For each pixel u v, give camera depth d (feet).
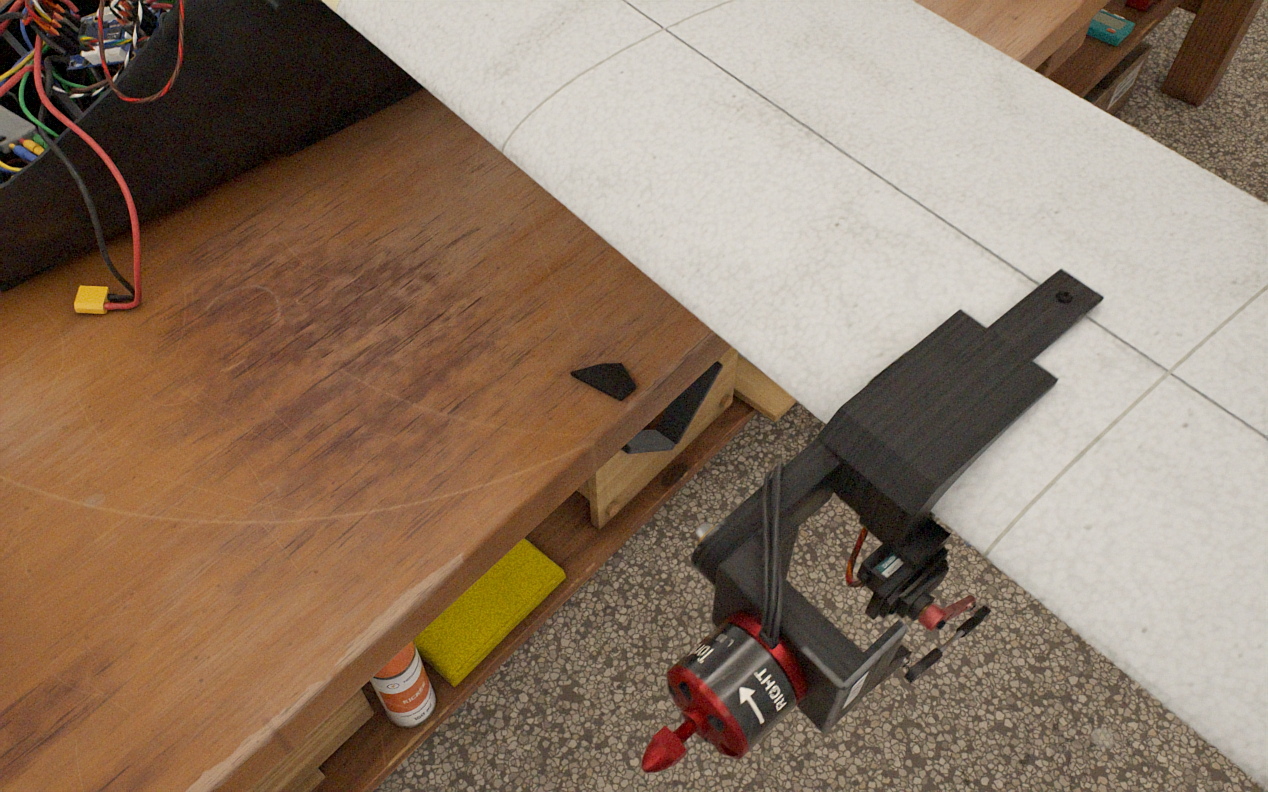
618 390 1.944
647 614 4.256
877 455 1.222
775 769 3.891
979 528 1.215
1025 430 1.245
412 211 2.250
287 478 1.854
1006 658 4.135
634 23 1.678
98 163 1.995
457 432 1.908
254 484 1.847
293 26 2.089
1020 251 1.410
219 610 1.707
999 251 1.407
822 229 1.424
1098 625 1.149
